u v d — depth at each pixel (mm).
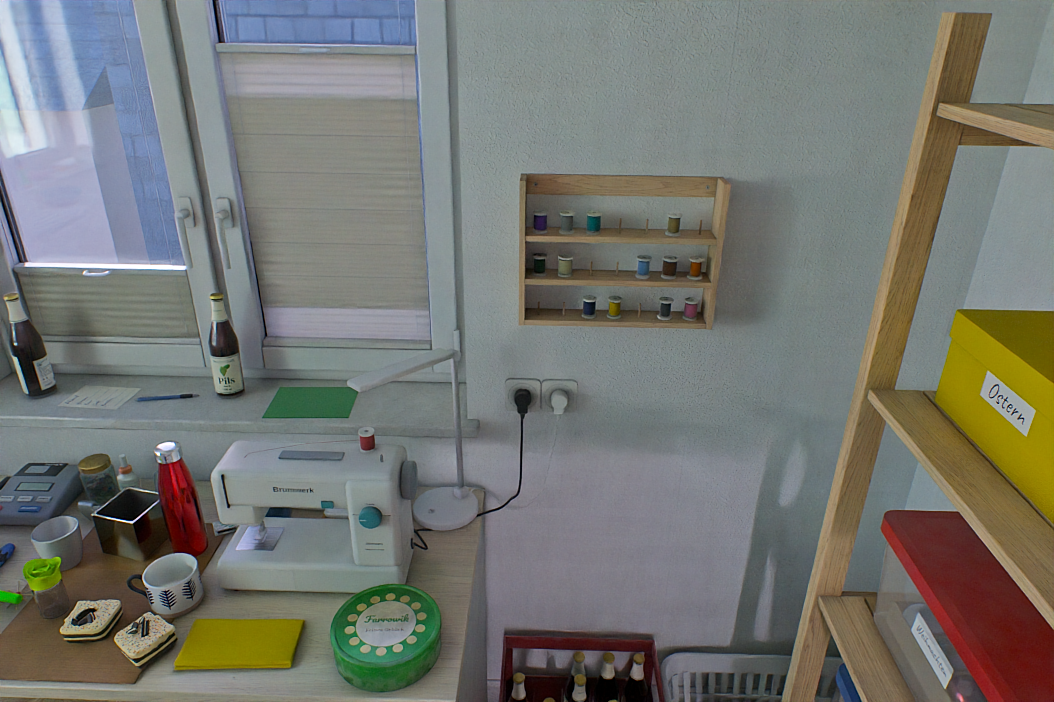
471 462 1748
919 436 950
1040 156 1311
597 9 1316
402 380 1856
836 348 1591
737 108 1382
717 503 1779
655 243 1431
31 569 1338
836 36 1323
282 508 1580
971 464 893
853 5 1301
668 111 1388
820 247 1494
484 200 1472
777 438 1694
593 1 1310
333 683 1247
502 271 1537
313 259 1725
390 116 1566
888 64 1341
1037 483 817
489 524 1827
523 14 1323
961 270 1507
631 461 1733
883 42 1325
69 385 1821
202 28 1490
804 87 1362
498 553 1866
